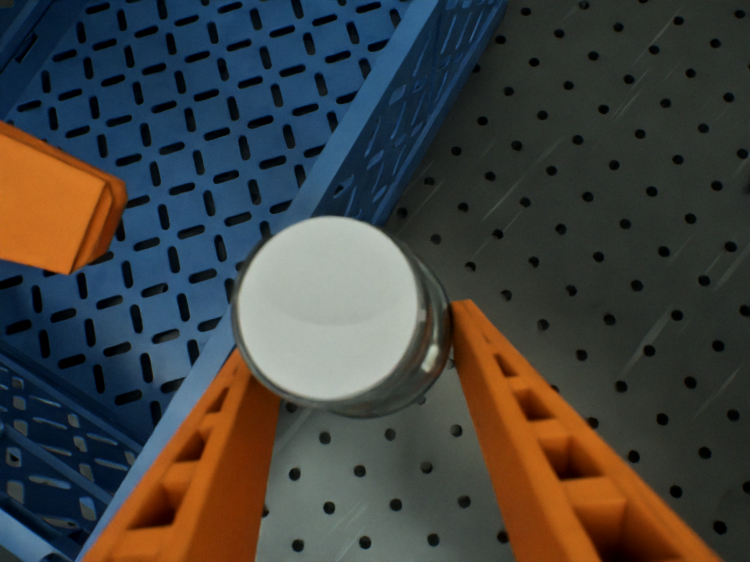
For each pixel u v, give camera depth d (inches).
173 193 12.14
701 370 10.41
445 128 11.91
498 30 12.30
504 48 12.19
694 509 9.92
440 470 10.44
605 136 11.56
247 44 13.03
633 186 11.28
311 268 2.65
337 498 10.49
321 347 2.54
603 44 12.01
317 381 2.51
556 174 11.48
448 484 10.37
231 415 2.73
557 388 10.60
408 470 10.49
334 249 2.65
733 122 11.38
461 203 11.57
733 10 11.91
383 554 10.21
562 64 11.99
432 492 10.37
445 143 11.84
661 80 11.72
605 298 10.85
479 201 11.50
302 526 10.44
